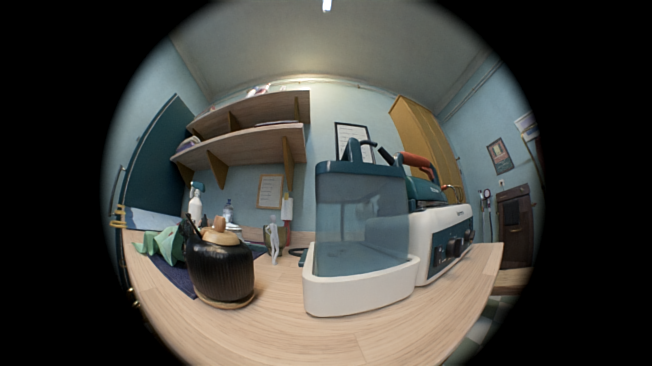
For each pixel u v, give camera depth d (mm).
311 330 57
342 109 845
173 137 311
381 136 794
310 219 611
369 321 64
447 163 489
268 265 236
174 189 425
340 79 1052
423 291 81
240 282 77
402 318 51
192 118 459
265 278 166
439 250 90
